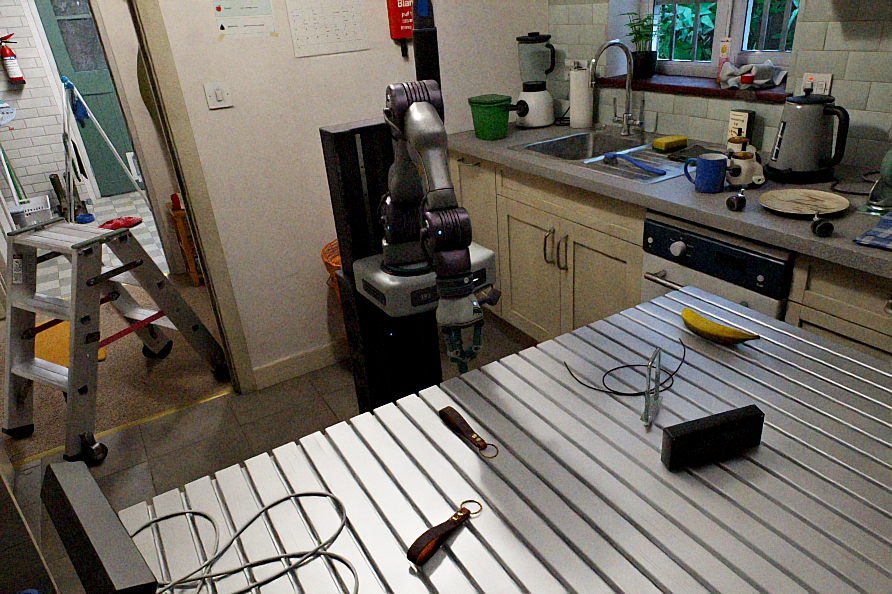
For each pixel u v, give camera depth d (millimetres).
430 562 839
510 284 2676
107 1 3343
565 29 2783
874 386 1123
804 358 1208
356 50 2458
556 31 2835
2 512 1463
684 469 971
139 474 2276
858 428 1019
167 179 3770
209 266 2432
